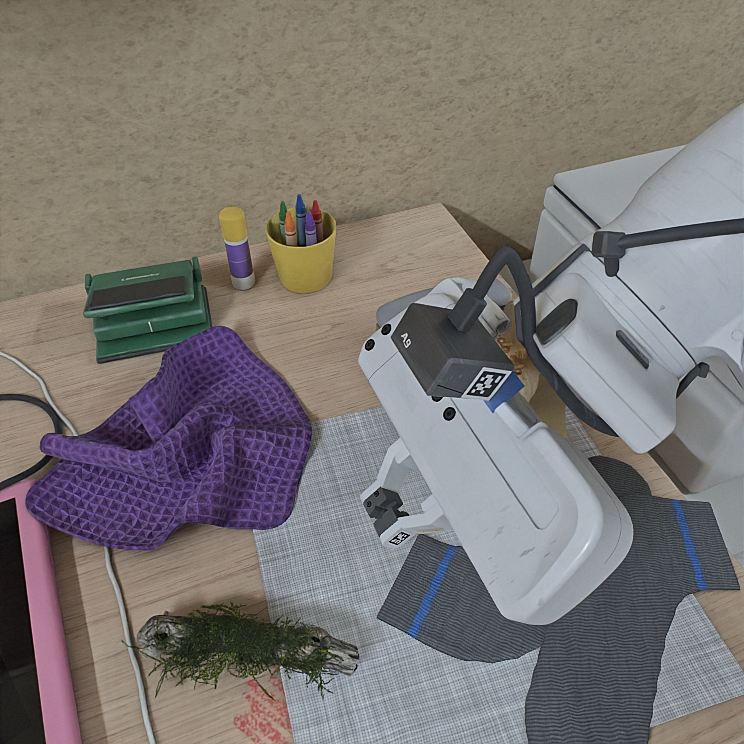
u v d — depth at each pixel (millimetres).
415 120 768
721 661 450
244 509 528
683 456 680
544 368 327
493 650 452
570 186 749
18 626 453
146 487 545
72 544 514
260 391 616
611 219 703
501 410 350
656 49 823
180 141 685
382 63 707
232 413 570
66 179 669
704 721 427
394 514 392
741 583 490
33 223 687
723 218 303
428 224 803
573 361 282
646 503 527
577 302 309
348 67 697
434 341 300
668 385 312
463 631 461
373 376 426
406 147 788
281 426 560
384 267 746
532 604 316
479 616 468
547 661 446
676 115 909
